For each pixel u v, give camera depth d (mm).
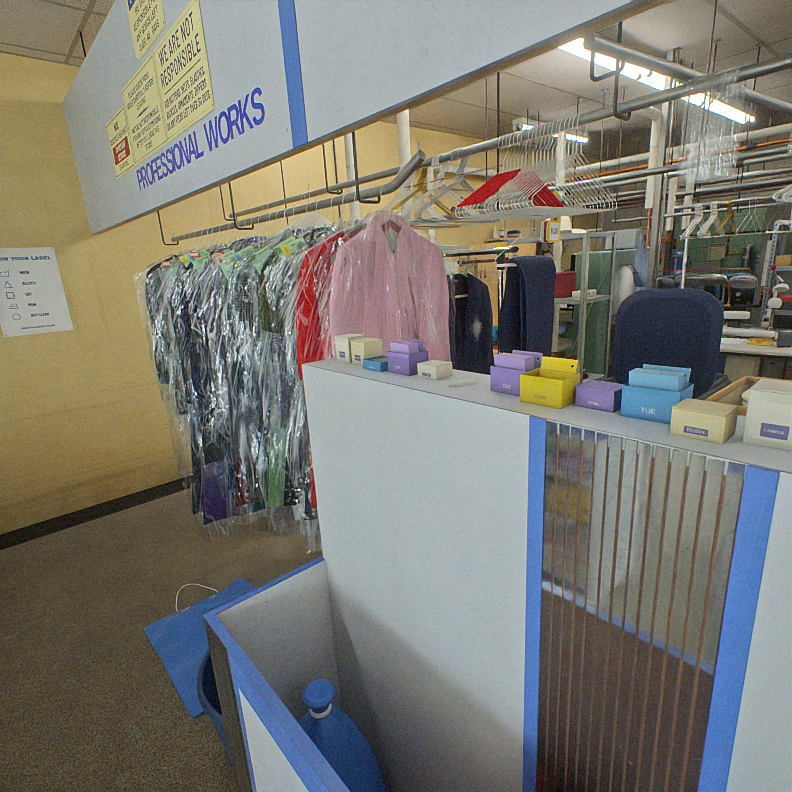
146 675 2062
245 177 3714
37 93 2855
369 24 926
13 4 2273
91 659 2168
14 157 2837
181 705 1908
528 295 1804
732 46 3247
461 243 5375
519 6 701
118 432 3443
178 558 2898
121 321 3336
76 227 3083
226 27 1319
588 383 692
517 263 1785
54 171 2965
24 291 2968
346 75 1004
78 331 3184
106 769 1680
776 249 5740
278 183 3892
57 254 3043
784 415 498
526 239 3404
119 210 2515
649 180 3474
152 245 3379
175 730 1805
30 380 3064
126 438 3484
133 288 3349
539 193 1571
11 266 2909
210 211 3591
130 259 3307
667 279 5382
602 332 3785
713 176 6123
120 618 2417
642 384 616
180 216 3464
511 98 4002
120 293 3303
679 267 7501
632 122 5008
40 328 3050
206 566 2801
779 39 3188
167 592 2592
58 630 2362
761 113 4993
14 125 2813
